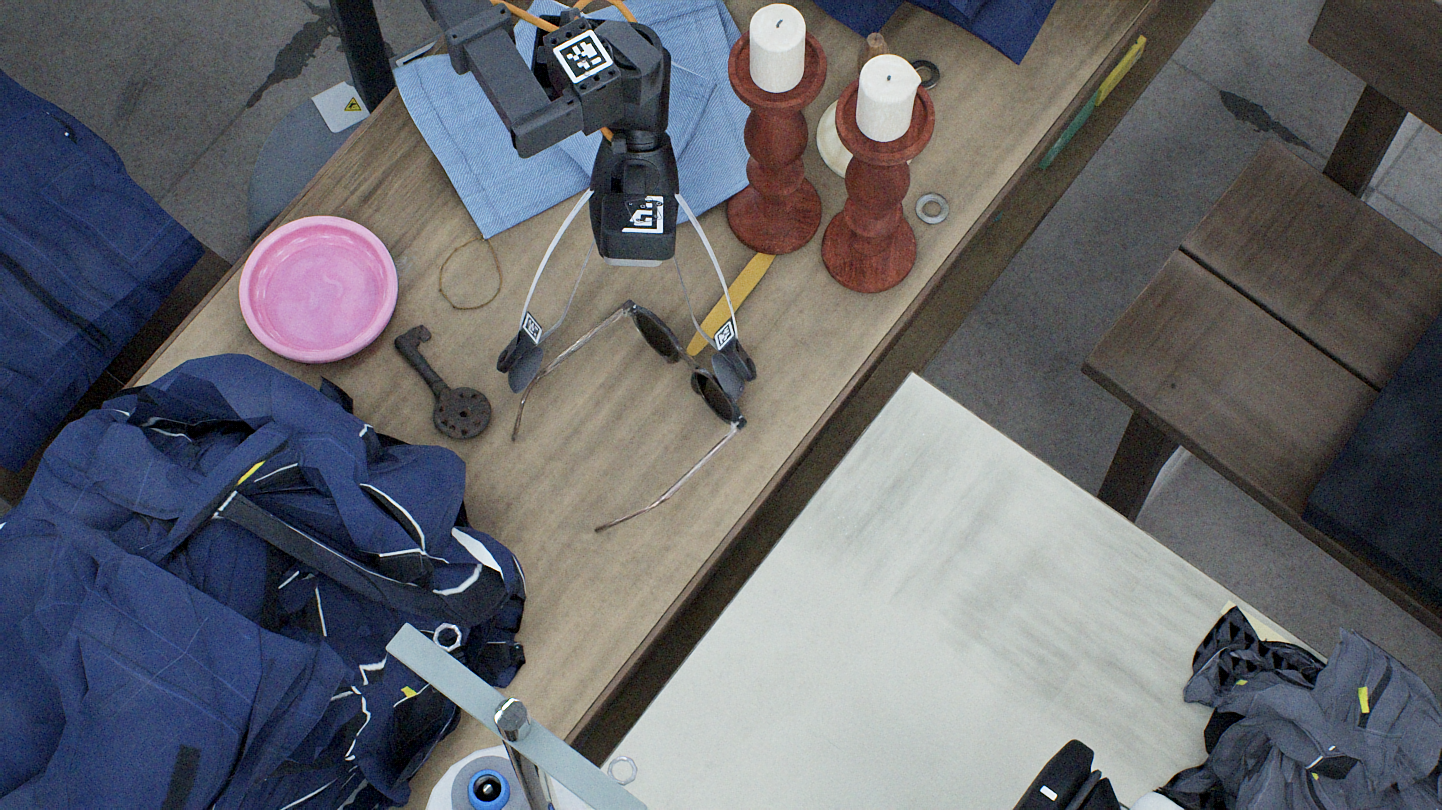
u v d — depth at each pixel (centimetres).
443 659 112.9
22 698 151.8
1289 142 279.9
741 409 188.6
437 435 188.1
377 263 191.5
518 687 181.0
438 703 177.3
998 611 182.7
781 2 201.4
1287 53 284.0
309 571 160.5
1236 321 223.4
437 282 192.7
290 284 191.7
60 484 159.0
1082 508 185.5
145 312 212.7
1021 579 183.6
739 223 193.0
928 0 193.4
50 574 156.4
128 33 286.4
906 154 170.8
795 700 180.4
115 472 158.8
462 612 170.0
